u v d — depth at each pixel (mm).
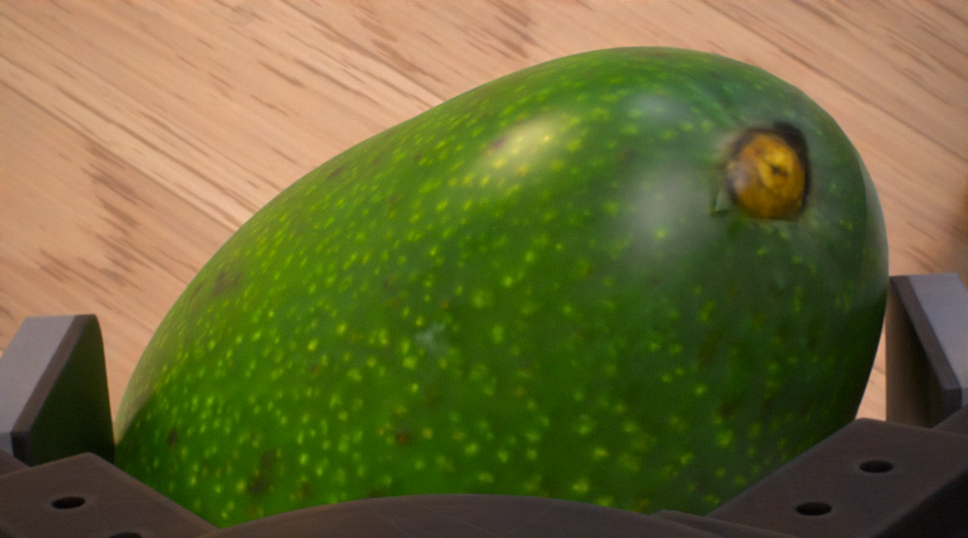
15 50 469
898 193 452
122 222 460
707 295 216
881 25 458
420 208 225
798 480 177
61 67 468
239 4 468
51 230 461
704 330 216
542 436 218
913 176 452
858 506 171
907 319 231
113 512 178
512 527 120
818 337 221
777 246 218
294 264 233
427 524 120
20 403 220
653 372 216
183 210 460
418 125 235
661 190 216
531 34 463
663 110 219
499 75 461
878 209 229
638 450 218
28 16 470
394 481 222
